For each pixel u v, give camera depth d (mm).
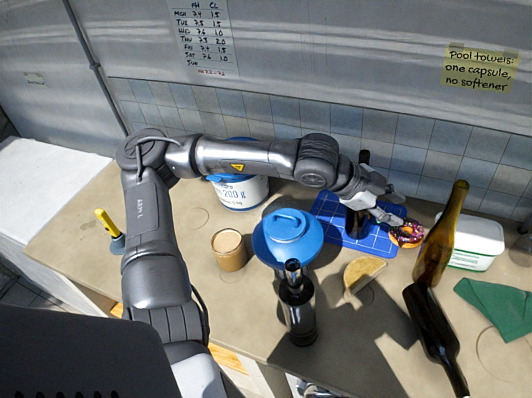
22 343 121
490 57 723
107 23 1046
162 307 409
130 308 401
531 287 860
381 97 905
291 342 811
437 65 787
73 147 1740
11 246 1348
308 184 553
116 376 144
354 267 909
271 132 1133
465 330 800
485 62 735
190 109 1195
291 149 538
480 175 952
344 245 992
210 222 1092
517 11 635
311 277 929
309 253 791
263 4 832
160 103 1229
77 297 1526
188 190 1203
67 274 987
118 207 1168
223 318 864
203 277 952
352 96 936
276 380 1214
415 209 1074
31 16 1134
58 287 1567
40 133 1775
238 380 1557
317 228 831
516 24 654
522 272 893
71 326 146
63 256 1033
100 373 139
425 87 839
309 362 776
